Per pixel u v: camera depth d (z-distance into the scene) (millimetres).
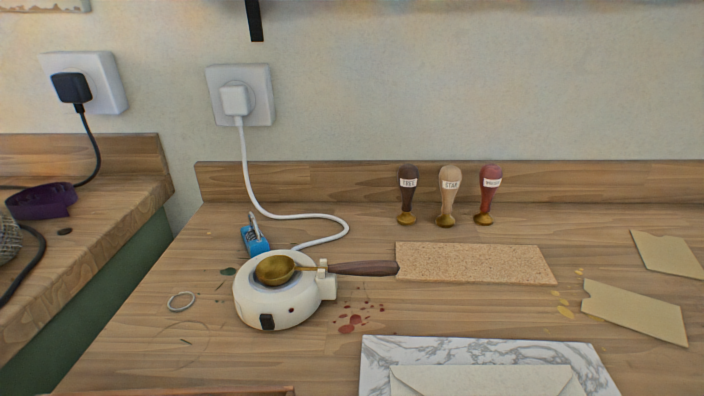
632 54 519
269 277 423
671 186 590
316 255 511
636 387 339
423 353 359
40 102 591
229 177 617
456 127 581
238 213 610
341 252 515
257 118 550
